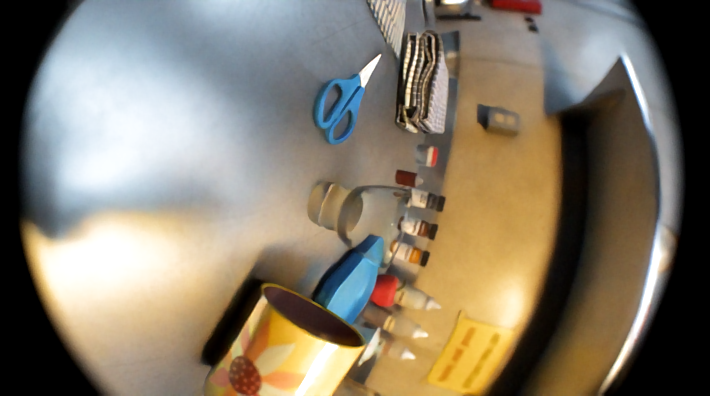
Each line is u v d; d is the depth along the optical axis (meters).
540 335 0.278
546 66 0.462
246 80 0.082
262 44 0.082
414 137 0.465
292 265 0.147
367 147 0.227
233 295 0.096
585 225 0.302
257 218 0.108
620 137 0.186
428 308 0.391
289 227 0.136
